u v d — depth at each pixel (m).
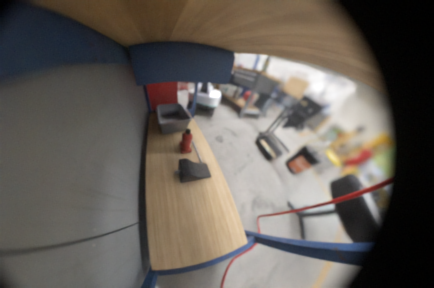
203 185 0.472
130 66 0.504
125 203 0.319
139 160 0.637
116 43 0.165
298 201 0.378
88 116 0.184
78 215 0.107
